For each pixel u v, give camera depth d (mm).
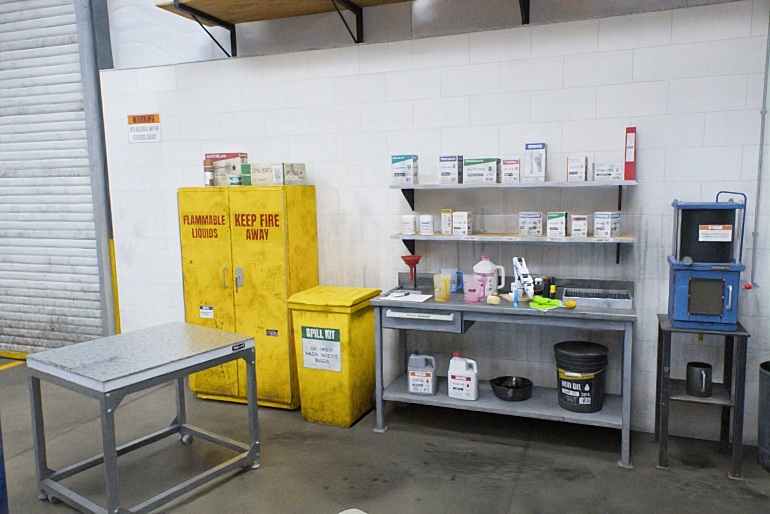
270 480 3334
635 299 3810
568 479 3287
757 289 3565
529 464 3464
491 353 4191
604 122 3744
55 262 5475
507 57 3902
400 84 4180
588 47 3723
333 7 4286
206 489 3254
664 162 3653
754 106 3456
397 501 3088
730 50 3463
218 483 3315
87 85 5043
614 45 3671
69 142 5234
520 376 4138
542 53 3823
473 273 3932
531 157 3646
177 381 3820
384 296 3887
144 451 3739
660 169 3666
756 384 3632
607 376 3932
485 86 3975
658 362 3669
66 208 5345
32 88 5304
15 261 5654
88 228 5284
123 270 5294
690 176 3613
